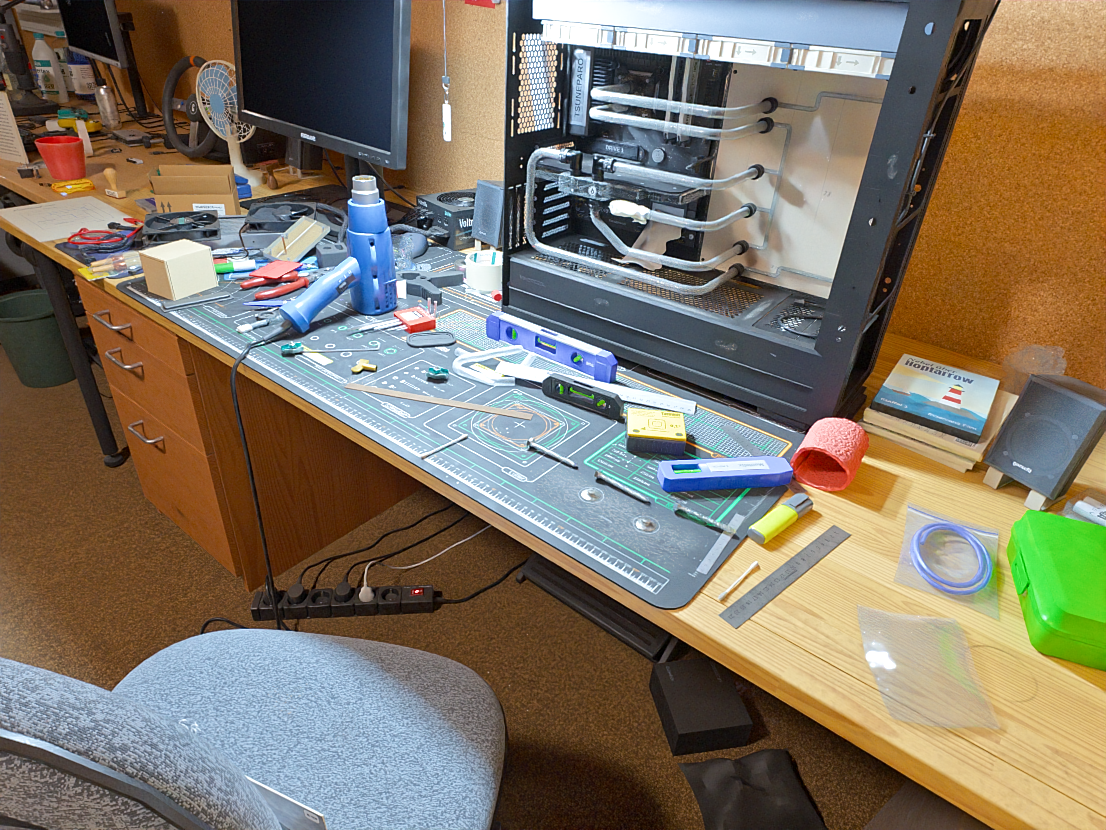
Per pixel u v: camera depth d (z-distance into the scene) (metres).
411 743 0.845
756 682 0.652
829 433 0.881
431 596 1.618
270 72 1.571
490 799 0.812
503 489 0.837
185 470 1.542
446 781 0.808
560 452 0.908
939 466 0.930
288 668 0.928
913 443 0.948
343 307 1.261
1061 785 0.556
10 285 3.031
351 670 0.933
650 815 1.256
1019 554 0.732
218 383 1.386
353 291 1.222
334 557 1.750
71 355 1.834
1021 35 1.031
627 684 1.488
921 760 0.570
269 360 1.079
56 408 2.274
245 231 1.511
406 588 1.634
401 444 0.905
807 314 1.028
